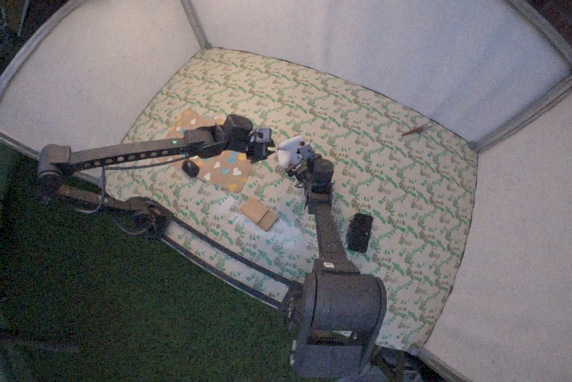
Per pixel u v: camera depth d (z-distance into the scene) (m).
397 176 0.789
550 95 0.270
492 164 0.671
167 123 0.902
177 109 0.925
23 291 1.152
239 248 0.725
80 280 1.400
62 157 0.236
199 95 0.944
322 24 0.684
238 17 0.792
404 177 0.787
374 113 0.881
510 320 0.267
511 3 0.163
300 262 0.706
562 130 0.242
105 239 1.533
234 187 0.789
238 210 0.767
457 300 0.562
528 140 0.439
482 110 0.623
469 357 0.324
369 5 0.510
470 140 0.815
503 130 0.585
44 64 0.278
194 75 0.996
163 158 0.839
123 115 0.824
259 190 0.787
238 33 0.910
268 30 0.825
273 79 0.954
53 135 0.469
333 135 0.849
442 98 0.718
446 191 0.762
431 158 0.809
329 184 0.579
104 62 0.560
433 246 0.697
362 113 0.881
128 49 0.638
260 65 0.992
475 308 0.446
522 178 0.454
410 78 0.733
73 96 0.497
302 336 0.160
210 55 1.046
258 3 0.675
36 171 1.843
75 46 0.372
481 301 0.442
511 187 0.513
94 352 1.114
